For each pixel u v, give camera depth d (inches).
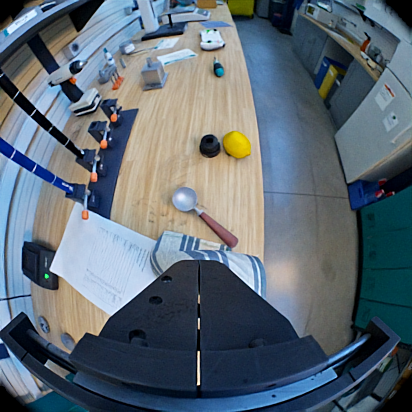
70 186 10.22
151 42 23.75
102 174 14.11
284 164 52.39
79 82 21.09
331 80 48.98
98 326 11.08
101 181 14.53
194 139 15.37
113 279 12.32
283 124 56.99
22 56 5.96
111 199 13.97
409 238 18.91
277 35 86.68
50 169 16.18
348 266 41.41
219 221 13.21
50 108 16.61
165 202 13.88
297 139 54.90
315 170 51.24
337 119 53.18
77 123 17.90
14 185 12.68
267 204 49.20
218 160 14.61
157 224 13.43
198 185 14.10
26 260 11.08
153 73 16.18
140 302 2.37
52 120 17.90
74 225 13.82
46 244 13.48
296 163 52.28
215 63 17.67
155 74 16.36
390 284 22.36
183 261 4.01
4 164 10.37
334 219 46.25
